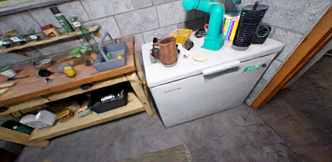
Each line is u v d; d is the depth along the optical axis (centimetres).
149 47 100.5
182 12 116.5
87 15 99.2
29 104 84.6
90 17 100.7
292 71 82.8
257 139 103.8
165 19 117.3
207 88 86.4
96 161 112.1
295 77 106.9
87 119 123.4
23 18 90.5
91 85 85.3
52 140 137.4
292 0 68.3
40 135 118.0
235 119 120.5
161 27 122.1
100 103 124.9
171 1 107.3
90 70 81.1
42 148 131.8
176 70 69.3
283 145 97.5
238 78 87.1
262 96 110.1
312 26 63.9
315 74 146.5
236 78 86.4
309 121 107.8
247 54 70.3
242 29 65.8
